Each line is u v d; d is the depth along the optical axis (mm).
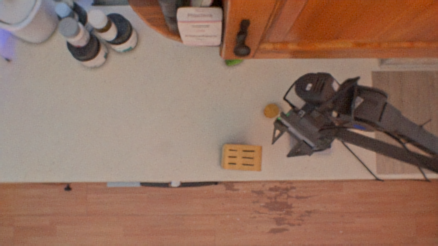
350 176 1079
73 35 923
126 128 1093
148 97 1102
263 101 1101
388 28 487
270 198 1969
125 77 1109
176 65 1112
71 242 1946
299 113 664
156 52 1116
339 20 457
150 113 1098
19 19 987
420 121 1094
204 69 1111
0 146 1088
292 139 1074
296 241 1947
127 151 1086
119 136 1091
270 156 1085
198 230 1953
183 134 1091
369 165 1082
